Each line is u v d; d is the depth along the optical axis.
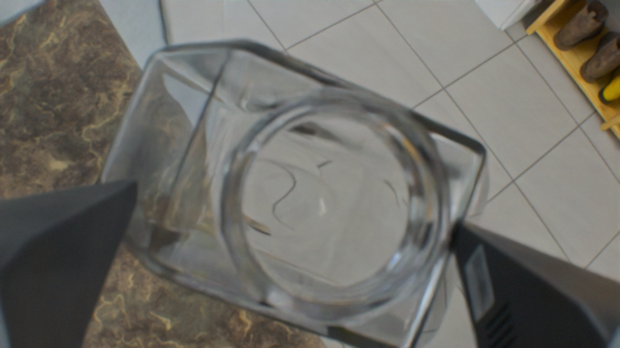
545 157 1.411
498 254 0.094
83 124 0.294
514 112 1.437
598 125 1.482
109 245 0.096
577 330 0.065
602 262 1.344
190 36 0.460
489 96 1.437
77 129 0.292
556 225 1.352
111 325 0.264
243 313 0.278
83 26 0.312
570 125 1.461
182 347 0.267
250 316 0.278
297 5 1.419
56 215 0.073
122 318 0.266
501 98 1.443
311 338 0.283
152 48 0.462
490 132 1.402
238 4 1.388
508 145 1.400
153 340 0.265
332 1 1.443
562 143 1.436
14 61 0.297
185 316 0.272
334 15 1.429
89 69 0.304
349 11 1.442
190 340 0.269
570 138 1.447
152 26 0.431
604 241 1.365
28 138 0.285
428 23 1.478
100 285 0.092
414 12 1.481
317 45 1.389
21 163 0.280
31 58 0.300
